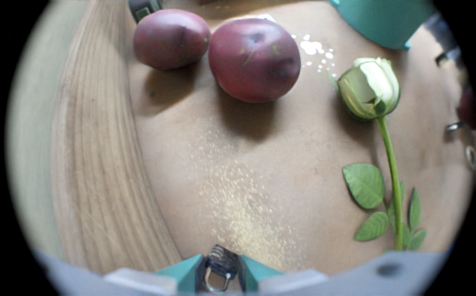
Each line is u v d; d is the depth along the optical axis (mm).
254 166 132
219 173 132
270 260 109
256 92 107
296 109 145
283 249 111
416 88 150
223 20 191
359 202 112
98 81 103
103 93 107
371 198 111
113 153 97
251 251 112
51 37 82
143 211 101
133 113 154
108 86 118
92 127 83
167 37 108
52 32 83
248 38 88
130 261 63
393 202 106
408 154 125
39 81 69
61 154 53
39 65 69
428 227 98
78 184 57
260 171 131
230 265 91
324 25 184
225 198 126
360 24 169
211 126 144
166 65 136
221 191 127
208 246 114
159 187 130
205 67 165
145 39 105
